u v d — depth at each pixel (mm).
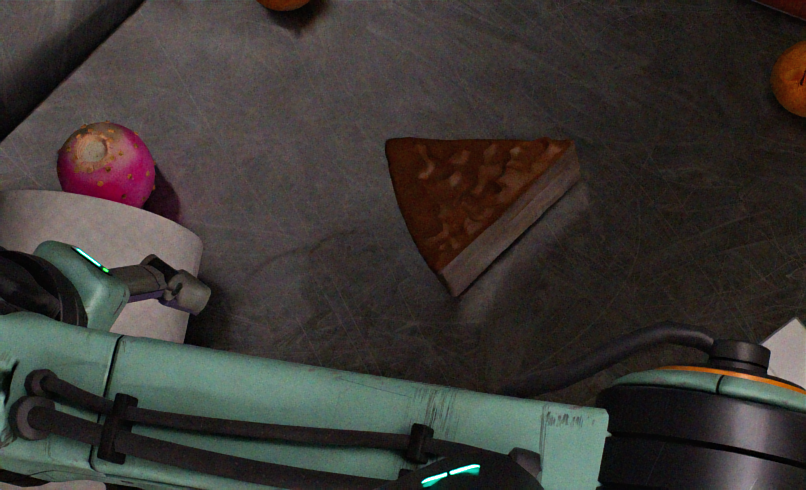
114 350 547
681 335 512
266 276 1178
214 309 1177
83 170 1141
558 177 1127
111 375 546
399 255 1168
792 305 1121
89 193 1146
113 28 1268
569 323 1139
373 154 1189
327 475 510
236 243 1187
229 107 1213
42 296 657
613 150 1164
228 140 1207
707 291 1131
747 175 1147
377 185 1182
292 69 1213
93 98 1230
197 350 541
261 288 1176
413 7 1212
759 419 474
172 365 541
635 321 1133
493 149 1106
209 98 1217
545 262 1152
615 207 1154
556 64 1186
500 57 1193
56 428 538
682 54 1174
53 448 546
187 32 1232
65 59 1252
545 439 499
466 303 1152
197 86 1221
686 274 1136
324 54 1213
